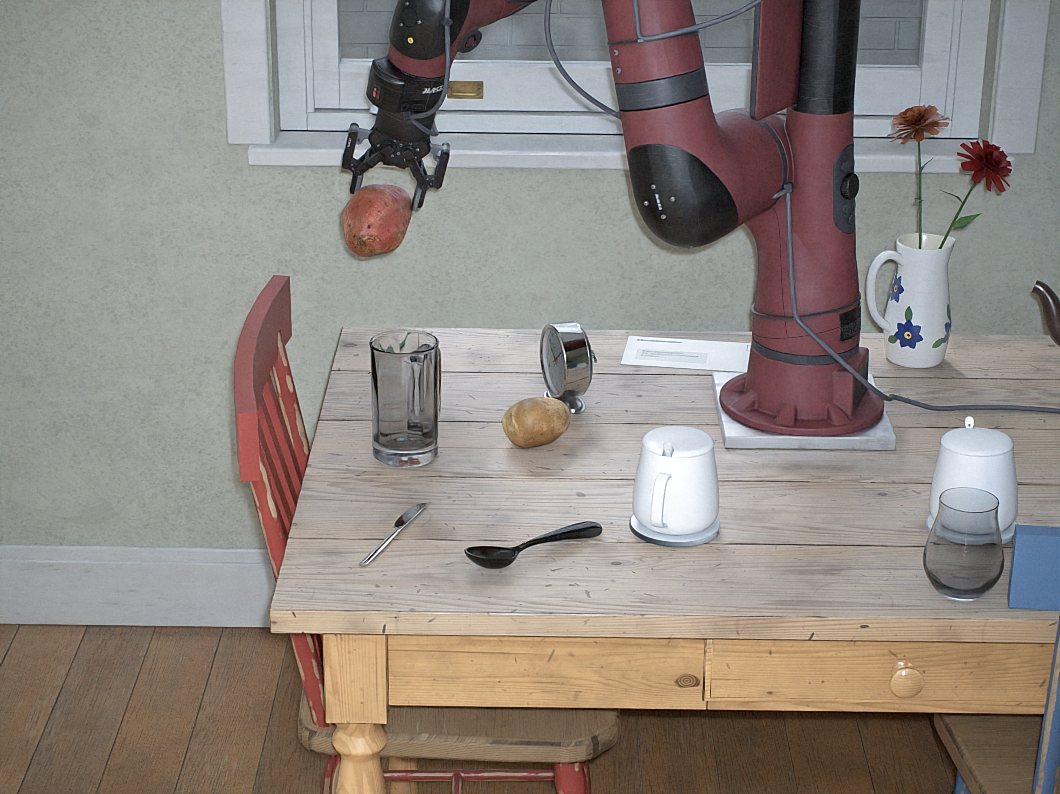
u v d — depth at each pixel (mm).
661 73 2410
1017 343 2982
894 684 2276
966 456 2356
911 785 3298
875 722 3470
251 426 2360
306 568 2324
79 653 3656
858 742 3413
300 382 3585
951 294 3512
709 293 3516
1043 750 2281
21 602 3732
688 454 2349
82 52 3371
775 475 2562
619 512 2462
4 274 3517
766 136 2546
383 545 2367
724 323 3536
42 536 3702
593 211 3464
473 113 3489
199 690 3544
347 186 3452
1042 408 2747
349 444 2636
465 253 3494
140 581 3714
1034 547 2138
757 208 2542
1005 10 3314
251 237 3487
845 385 2640
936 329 2863
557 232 3478
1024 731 2594
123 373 3582
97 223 3481
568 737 2571
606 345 2960
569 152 3392
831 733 3437
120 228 3484
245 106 3384
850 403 2647
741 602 2261
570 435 2668
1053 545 2134
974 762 2528
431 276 3510
